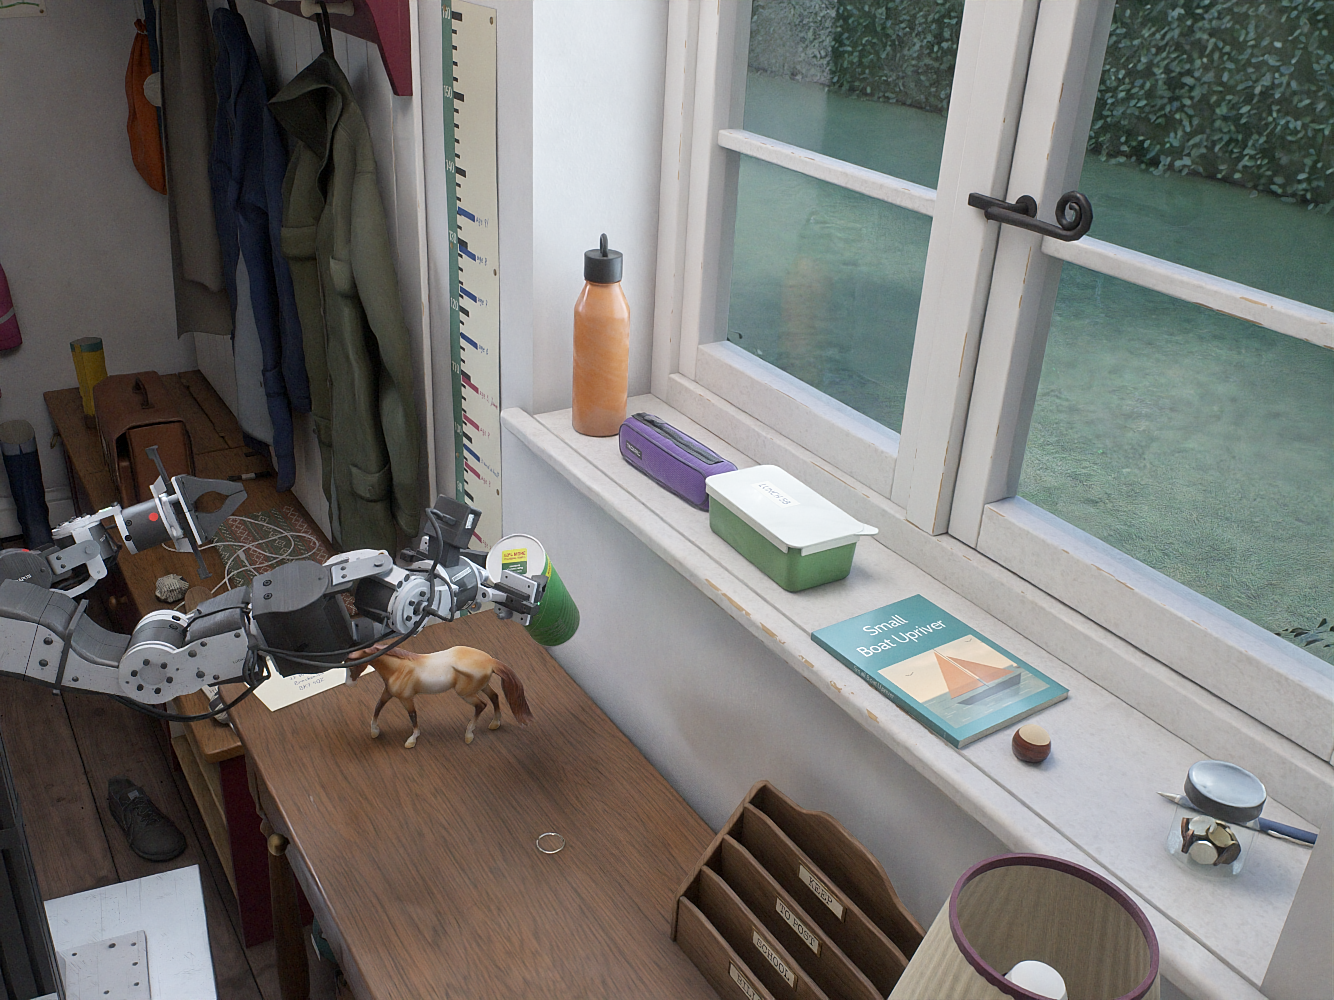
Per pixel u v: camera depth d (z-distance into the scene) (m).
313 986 2.148
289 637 1.117
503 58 1.501
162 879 1.721
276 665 1.139
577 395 1.571
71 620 1.092
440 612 1.170
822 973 1.110
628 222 1.599
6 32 2.951
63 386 3.354
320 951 2.072
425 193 1.804
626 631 1.535
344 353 1.993
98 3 3.030
